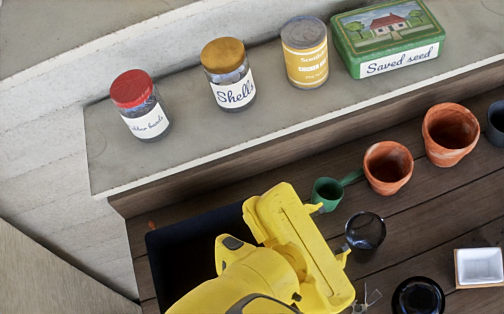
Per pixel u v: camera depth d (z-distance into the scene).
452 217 1.077
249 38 0.872
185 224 1.056
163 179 1.151
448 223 1.071
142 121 0.745
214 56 0.725
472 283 0.934
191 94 0.848
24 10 0.582
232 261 0.569
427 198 1.117
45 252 1.165
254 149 1.153
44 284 1.090
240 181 1.238
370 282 1.032
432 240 1.057
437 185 1.131
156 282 0.985
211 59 0.722
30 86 0.801
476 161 1.145
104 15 0.533
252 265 0.535
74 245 1.334
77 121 0.920
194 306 0.472
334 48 0.851
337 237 1.107
